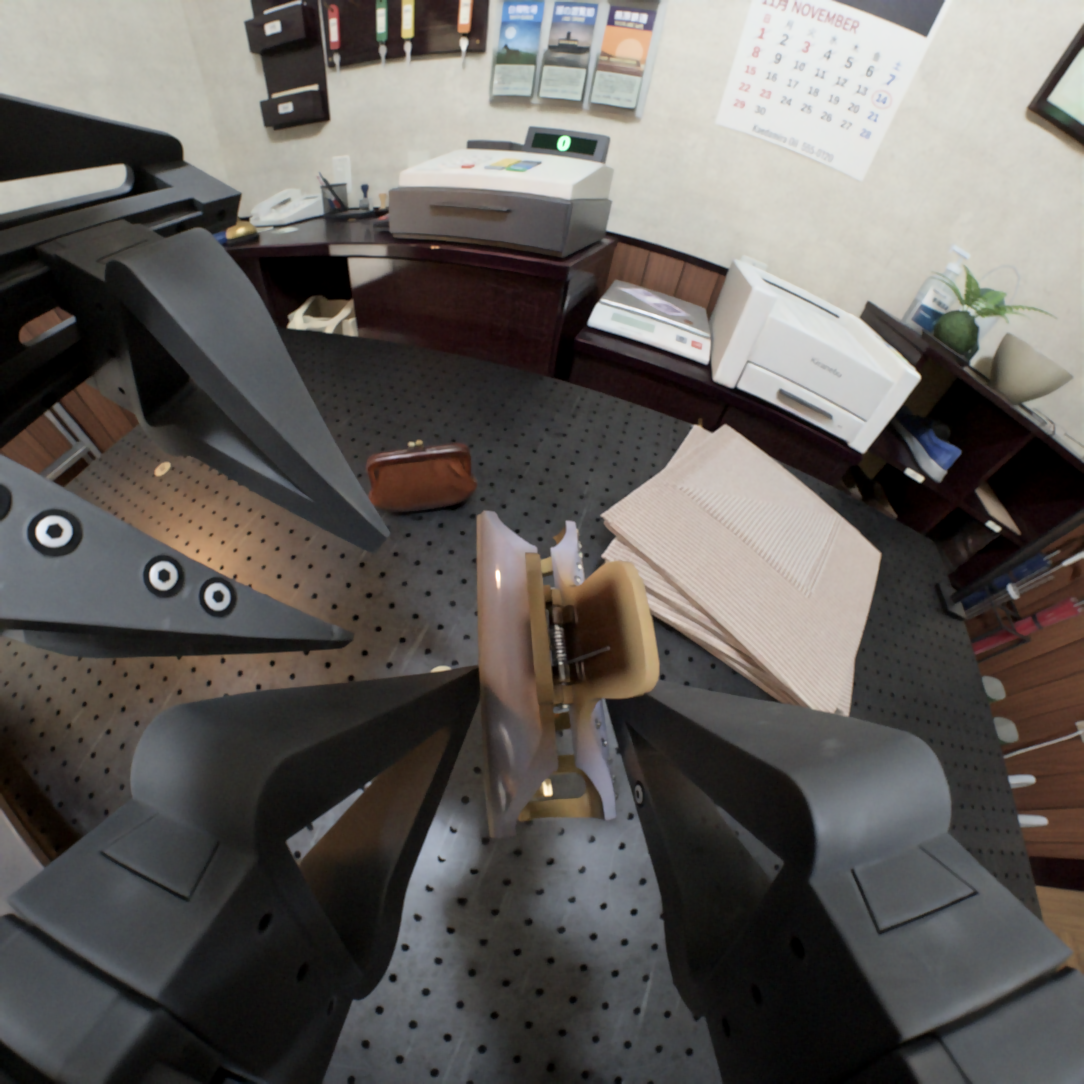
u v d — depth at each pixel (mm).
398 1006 132
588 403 556
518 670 82
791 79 378
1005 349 453
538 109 567
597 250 615
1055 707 553
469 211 460
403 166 730
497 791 71
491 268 535
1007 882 175
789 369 538
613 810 75
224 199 57
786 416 607
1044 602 677
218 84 539
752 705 51
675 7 344
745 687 316
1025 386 436
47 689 184
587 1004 146
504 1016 137
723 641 317
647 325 673
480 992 146
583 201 466
